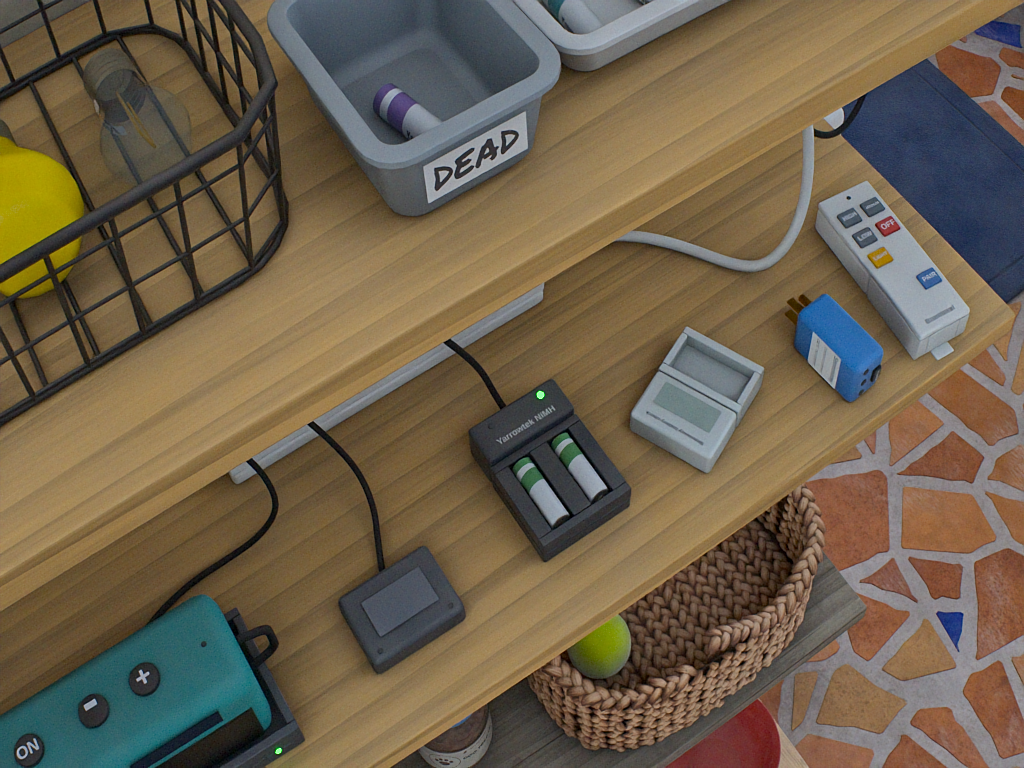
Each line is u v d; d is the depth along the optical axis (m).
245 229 0.524
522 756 1.299
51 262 0.469
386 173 0.528
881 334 0.930
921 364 0.914
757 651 1.265
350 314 0.533
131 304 0.544
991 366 2.259
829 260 0.970
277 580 0.856
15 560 0.481
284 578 0.856
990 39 2.716
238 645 0.754
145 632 0.750
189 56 0.621
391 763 0.799
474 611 0.836
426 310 0.532
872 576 2.059
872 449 2.185
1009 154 2.522
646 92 0.591
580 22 0.595
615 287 0.968
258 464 0.841
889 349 0.923
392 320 0.530
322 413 0.530
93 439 0.509
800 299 0.927
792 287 0.958
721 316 0.948
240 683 0.733
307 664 0.822
